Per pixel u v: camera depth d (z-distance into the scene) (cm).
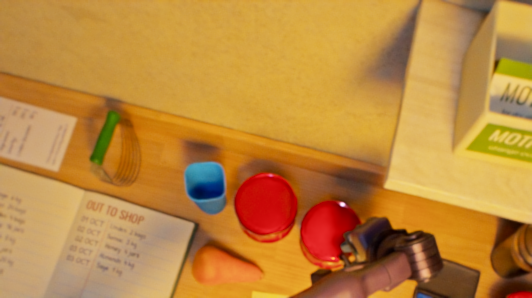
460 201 46.4
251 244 87.9
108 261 83.5
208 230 87.5
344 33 56.4
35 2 62.7
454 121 46.7
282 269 87.7
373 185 91.2
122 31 64.7
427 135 46.2
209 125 84.2
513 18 42.0
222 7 56.4
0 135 86.4
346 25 55.1
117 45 68.1
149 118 83.8
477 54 43.2
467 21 48.5
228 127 84.8
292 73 65.9
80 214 84.6
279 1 53.6
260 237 84.5
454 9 48.6
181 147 89.3
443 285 89.8
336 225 82.8
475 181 46.0
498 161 45.9
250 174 89.8
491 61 39.6
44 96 84.1
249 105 76.2
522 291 84.4
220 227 87.8
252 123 81.6
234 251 87.4
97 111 85.4
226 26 59.5
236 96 74.5
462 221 92.4
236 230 88.0
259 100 74.2
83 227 83.8
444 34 48.1
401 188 46.4
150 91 78.4
